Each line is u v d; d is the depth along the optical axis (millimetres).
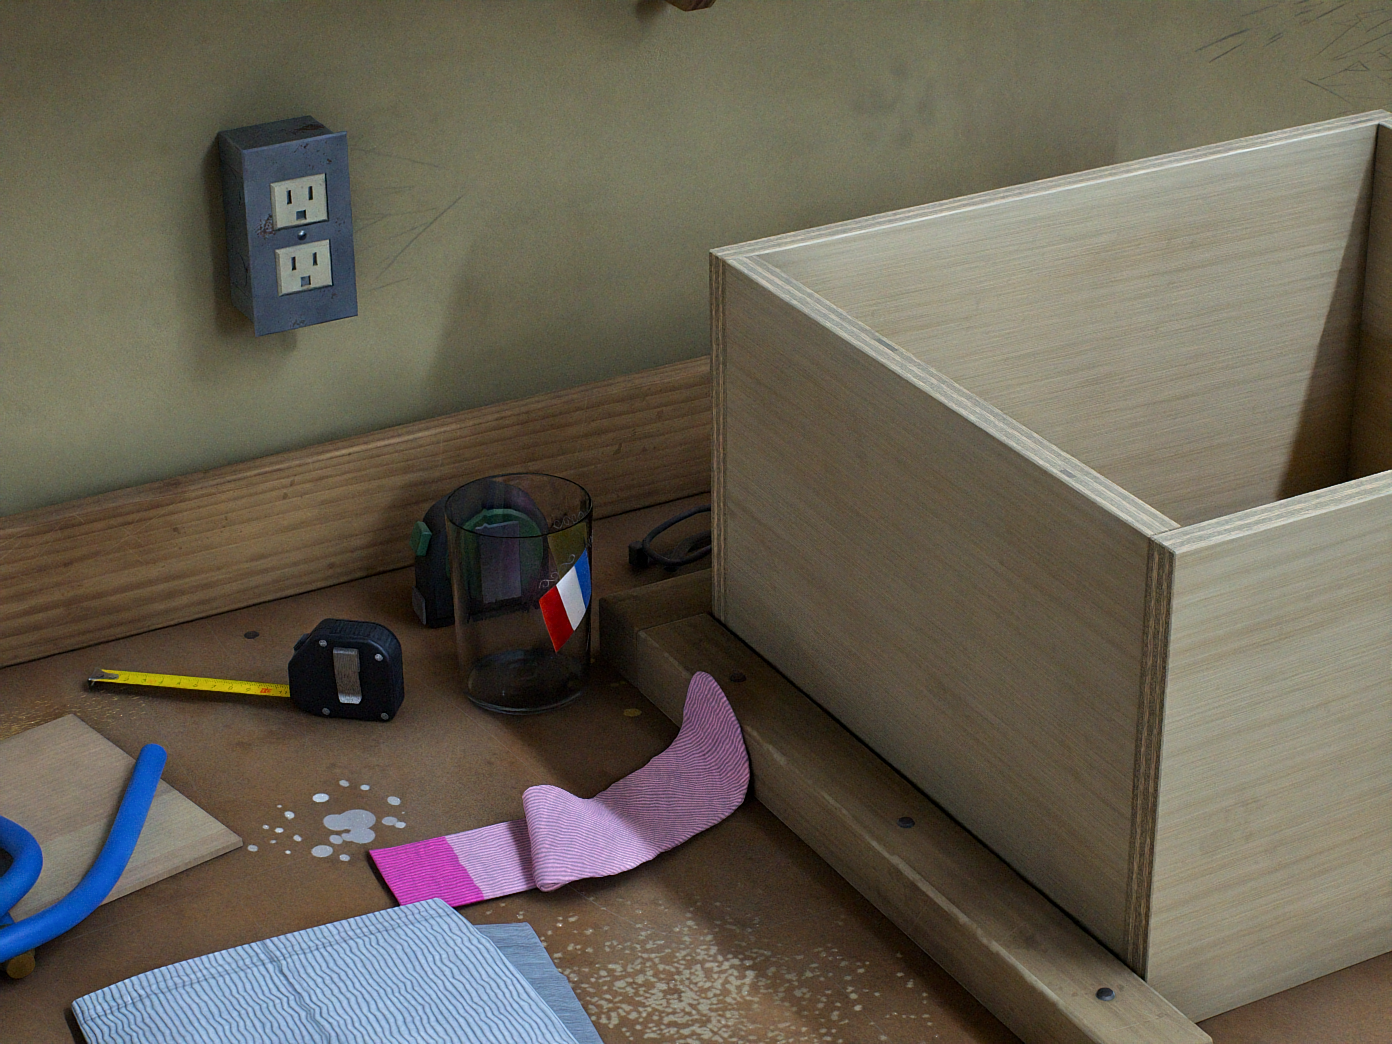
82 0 1630
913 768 1518
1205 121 2046
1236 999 1405
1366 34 2086
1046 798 1411
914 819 1487
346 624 1645
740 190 1885
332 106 1727
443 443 1792
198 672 1704
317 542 1776
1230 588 1298
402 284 1794
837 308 1515
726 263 1574
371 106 1739
